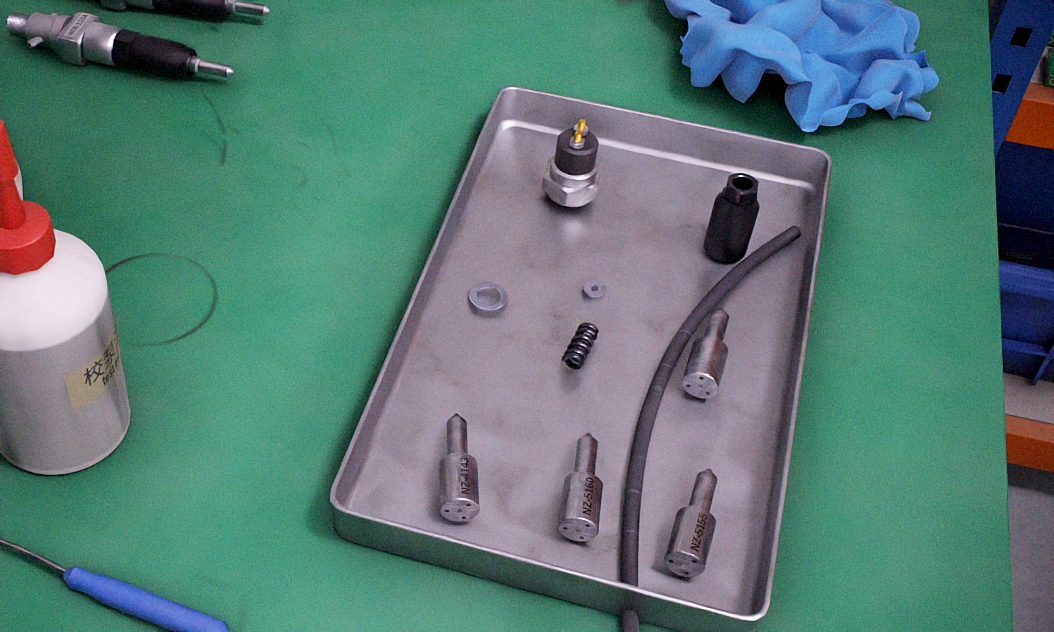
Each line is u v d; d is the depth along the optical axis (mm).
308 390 644
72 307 545
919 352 671
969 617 571
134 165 749
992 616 572
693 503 587
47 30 801
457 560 572
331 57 819
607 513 601
